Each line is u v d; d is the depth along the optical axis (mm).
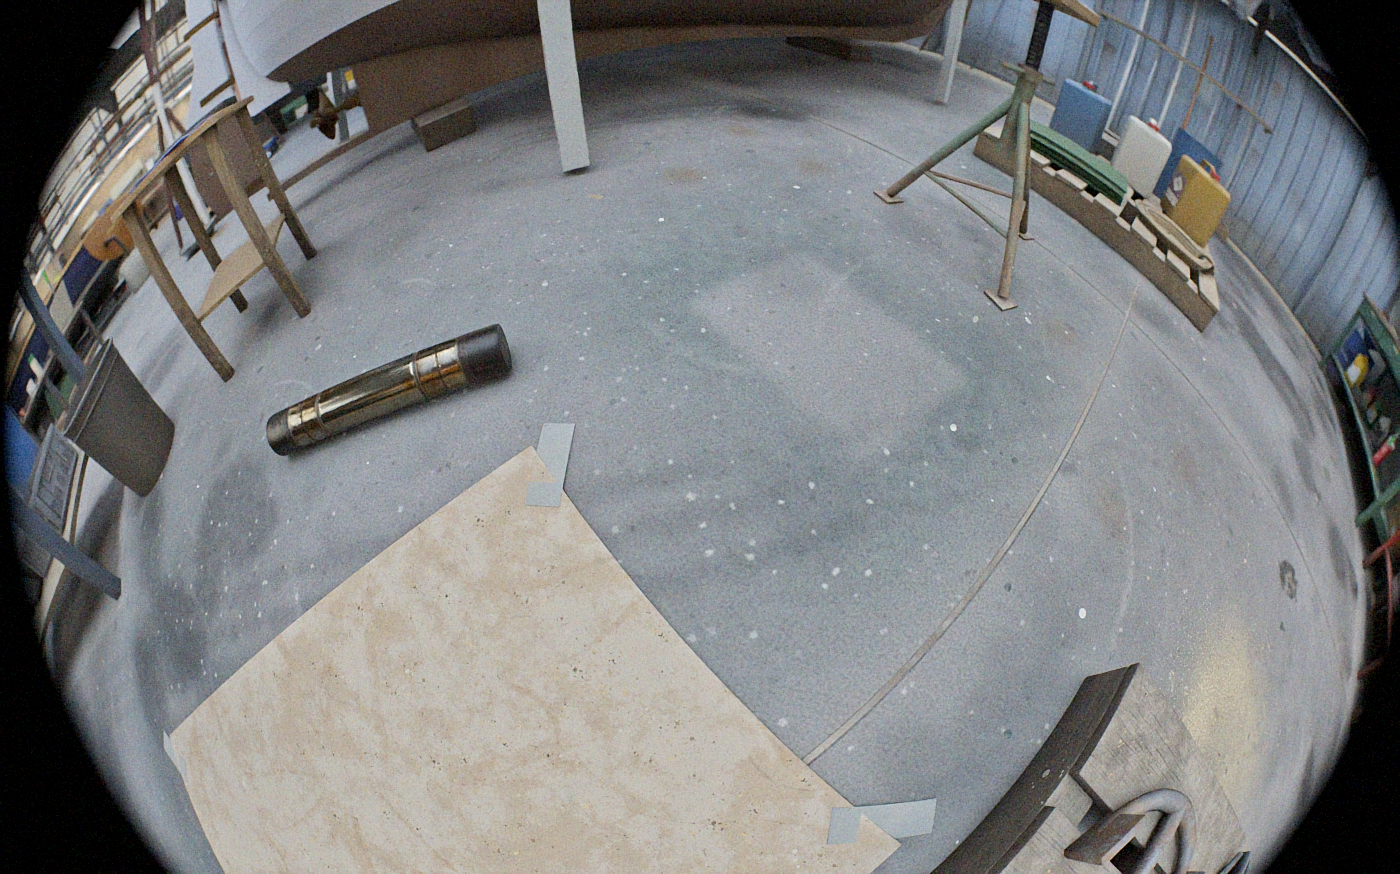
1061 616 465
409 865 257
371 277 859
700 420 639
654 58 2050
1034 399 676
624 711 420
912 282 832
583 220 935
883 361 709
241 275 617
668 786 372
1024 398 676
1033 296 845
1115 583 480
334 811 271
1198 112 1507
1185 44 1111
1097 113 1175
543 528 539
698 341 722
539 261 849
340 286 851
